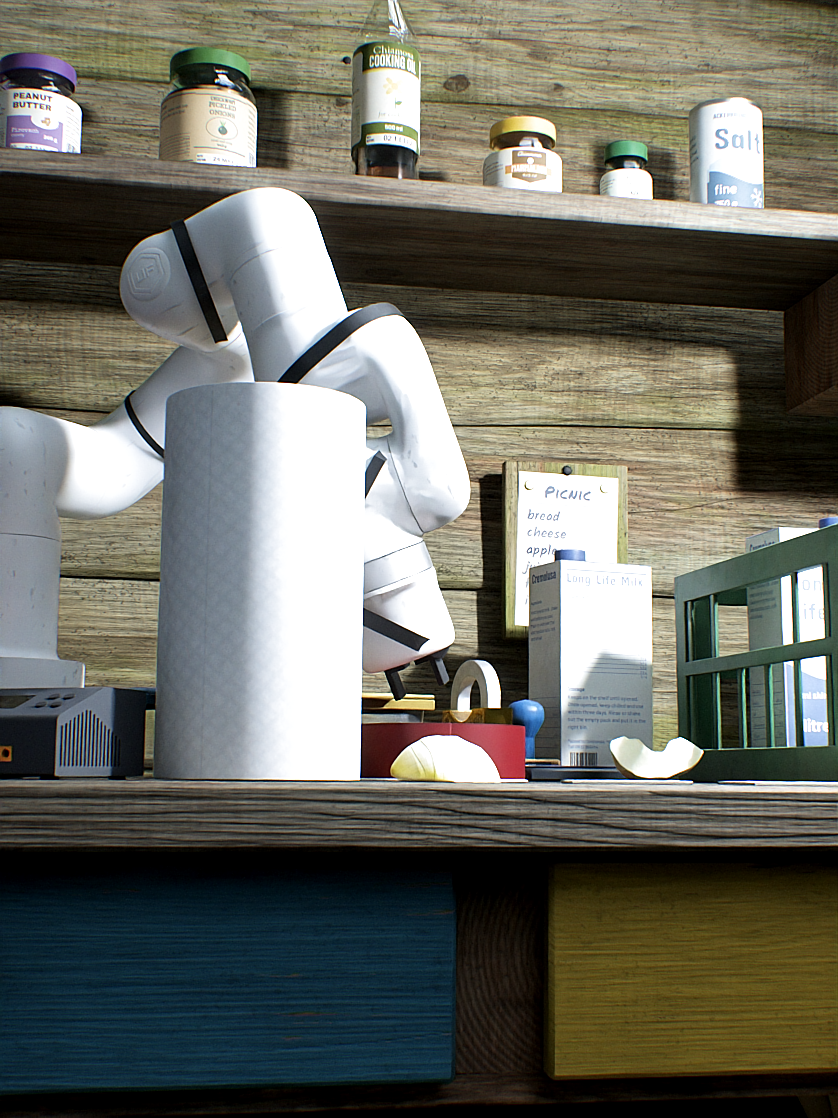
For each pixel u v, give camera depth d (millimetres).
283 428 904
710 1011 867
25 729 839
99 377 1471
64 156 1248
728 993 870
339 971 832
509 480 1502
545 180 1406
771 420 1594
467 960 864
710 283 1497
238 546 892
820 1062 875
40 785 792
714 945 873
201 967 819
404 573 1082
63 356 1468
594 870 866
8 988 799
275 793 814
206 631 890
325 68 1555
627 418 1565
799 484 1597
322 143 1549
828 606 1024
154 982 813
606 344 1576
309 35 1558
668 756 1123
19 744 839
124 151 1508
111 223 1347
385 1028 833
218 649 886
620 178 1434
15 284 1473
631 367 1576
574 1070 849
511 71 1593
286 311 1117
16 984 800
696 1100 1485
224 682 883
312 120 1552
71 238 1386
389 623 1085
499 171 1409
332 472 918
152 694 1151
